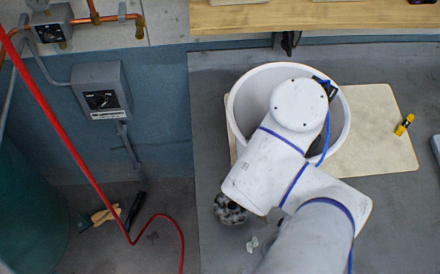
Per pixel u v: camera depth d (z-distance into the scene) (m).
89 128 1.540
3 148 1.063
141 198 1.878
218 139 1.122
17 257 1.200
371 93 1.207
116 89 1.207
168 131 1.618
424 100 1.201
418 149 1.110
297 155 0.678
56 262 1.454
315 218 0.511
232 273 0.934
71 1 0.986
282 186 0.656
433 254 0.951
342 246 0.480
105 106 1.277
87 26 1.072
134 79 1.299
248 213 0.952
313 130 0.660
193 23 0.775
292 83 0.651
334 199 0.587
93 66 1.194
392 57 1.291
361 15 0.795
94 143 1.648
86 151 1.704
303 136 0.673
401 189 1.045
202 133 1.132
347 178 1.063
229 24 0.774
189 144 1.733
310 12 0.795
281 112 0.646
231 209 1.017
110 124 1.529
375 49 1.254
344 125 0.840
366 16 0.794
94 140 1.626
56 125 0.772
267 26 0.777
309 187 0.644
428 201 1.027
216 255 0.956
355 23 0.786
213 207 0.959
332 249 0.451
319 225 0.490
